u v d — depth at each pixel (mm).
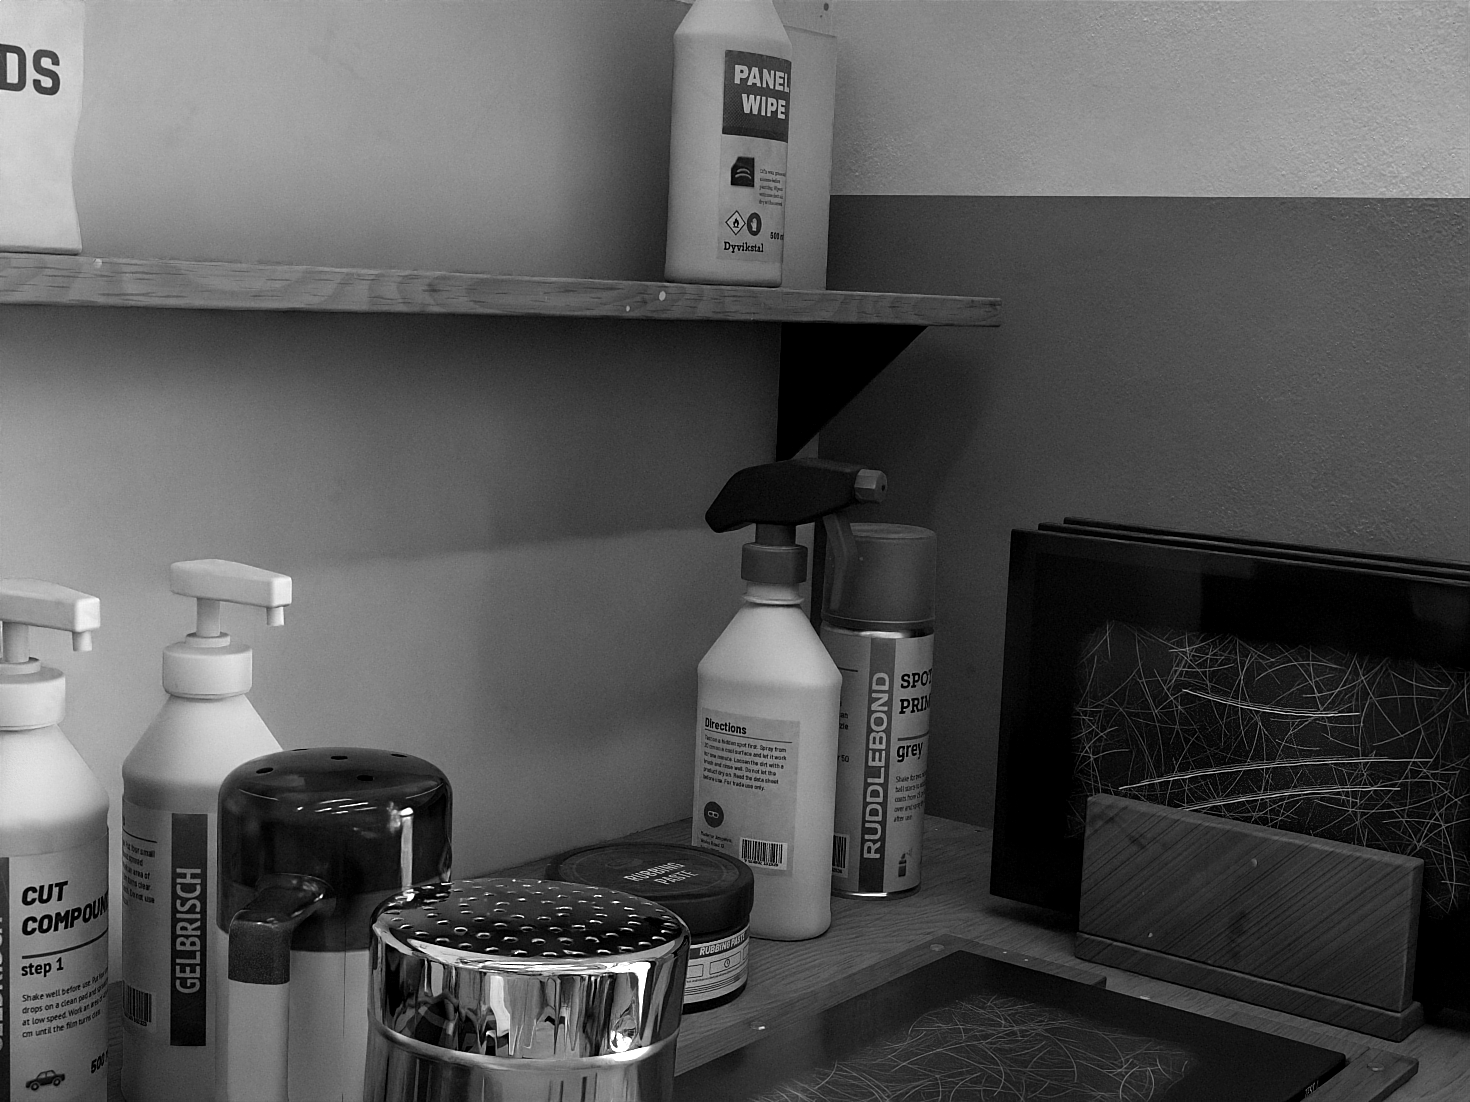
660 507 1210
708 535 1250
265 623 979
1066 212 1247
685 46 1094
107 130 879
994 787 1310
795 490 1013
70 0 725
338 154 983
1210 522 1203
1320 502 1160
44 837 707
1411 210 1116
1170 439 1215
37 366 865
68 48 728
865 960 1009
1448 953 930
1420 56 1106
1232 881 969
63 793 715
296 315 973
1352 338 1142
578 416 1143
